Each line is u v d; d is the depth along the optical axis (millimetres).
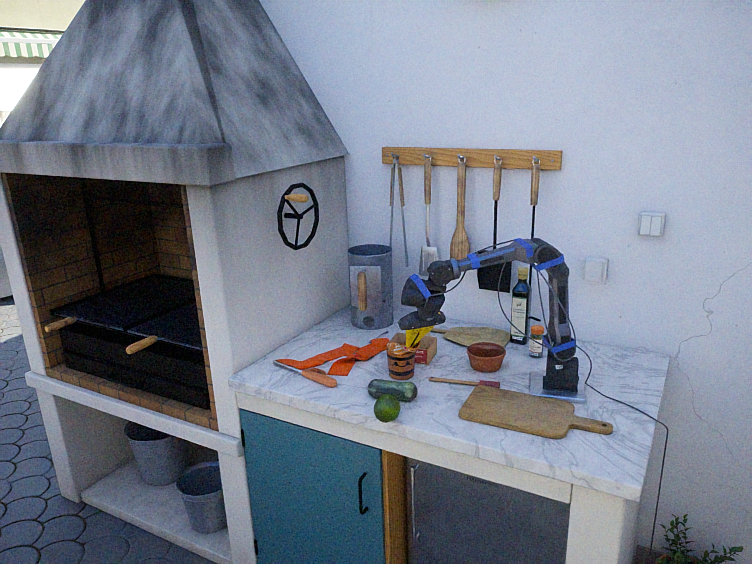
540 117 1896
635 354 1924
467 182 2079
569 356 1654
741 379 1837
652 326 1919
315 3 2157
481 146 2017
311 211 2140
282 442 1873
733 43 1599
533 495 1600
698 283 1816
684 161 1737
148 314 2349
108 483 2697
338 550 1896
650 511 2111
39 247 2327
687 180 1748
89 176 1902
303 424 1797
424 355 1894
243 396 1892
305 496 1896
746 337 1796
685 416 1953
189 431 2052
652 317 1911
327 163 2188
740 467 1917
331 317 2319
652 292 1888
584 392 1679
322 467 1819
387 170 2217
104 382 2300
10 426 3291
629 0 1685
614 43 1735
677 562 1892
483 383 1750
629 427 1526
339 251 2339
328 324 2252
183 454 2685
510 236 2061
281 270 2032
